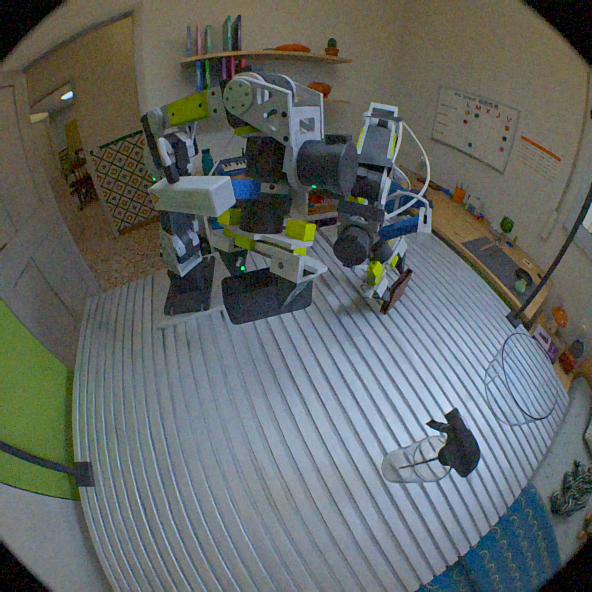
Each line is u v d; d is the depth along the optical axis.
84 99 0.982
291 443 0.389
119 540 0.198
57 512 0.178
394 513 0.282
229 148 1.276
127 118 1.409
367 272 0.471
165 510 0.274
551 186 0.587
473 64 0.581
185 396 0.453
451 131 1.050
